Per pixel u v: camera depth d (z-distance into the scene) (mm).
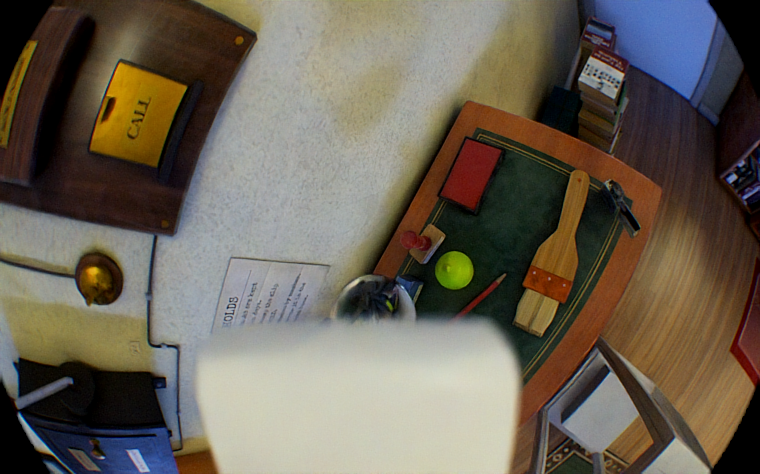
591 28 464
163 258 209
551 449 821
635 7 366
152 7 77
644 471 106
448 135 414
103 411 123
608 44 436
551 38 596
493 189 360
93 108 85
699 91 356
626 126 819
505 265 338
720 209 417
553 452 805
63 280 112
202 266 250
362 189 376
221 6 129
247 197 255
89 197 112
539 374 284
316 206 331
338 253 411
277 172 267
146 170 148
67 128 71
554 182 308
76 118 75
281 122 239
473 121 390
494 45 410
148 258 195
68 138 75
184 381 289
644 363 655
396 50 281
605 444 520
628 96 792
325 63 233
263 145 239
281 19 174
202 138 174
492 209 358
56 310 103
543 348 288
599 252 262
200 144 175
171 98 129
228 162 221
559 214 301
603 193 256
